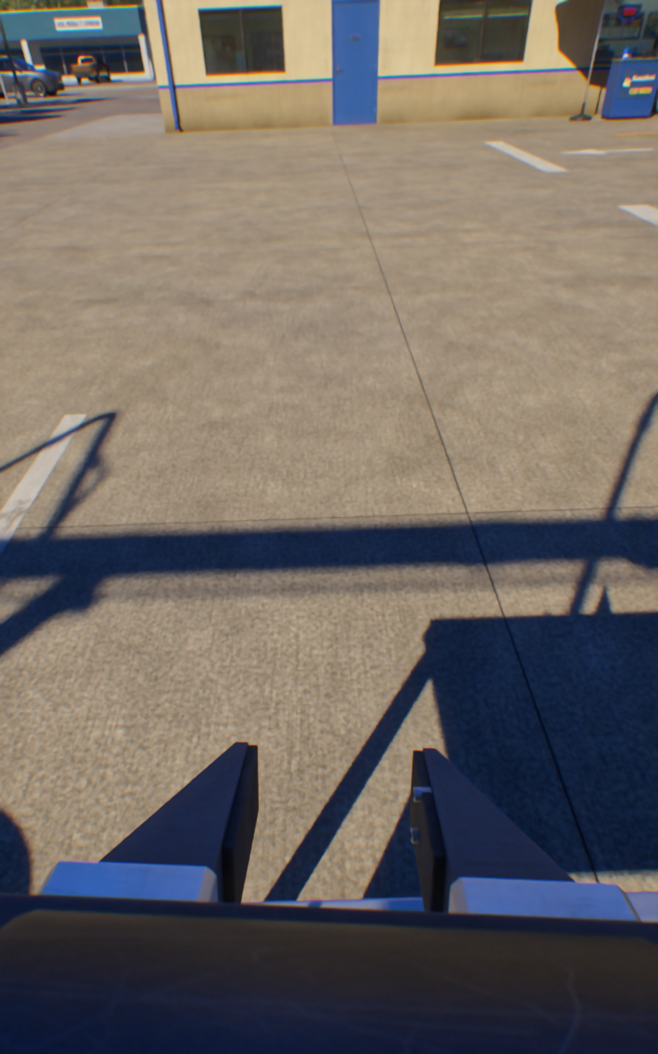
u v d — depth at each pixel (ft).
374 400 8.941
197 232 18.119
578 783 4.196
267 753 4.463
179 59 41.391
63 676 5.094
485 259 14.709
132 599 5.797
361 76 42.111
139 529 6.665
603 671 4.937
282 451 7.876
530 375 9.432
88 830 4.060
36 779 4.365
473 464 7.468
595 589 5.683
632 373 9.360
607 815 4.015
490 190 21.826
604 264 14.026
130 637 5.414
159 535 6.567
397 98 42.939
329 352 10.446
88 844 3.987
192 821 0.317
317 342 10.830
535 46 41.144
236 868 0.312
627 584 5.720
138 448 8.069
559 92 42.816
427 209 19.591
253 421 8.556
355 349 10.511
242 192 23.286
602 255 14.627
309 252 15.817
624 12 40.685
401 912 0.207
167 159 31.995
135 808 4.168
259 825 4.046
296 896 3.695
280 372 9.855
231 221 19.183
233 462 7.704
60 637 5.444
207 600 5.750
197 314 12.254
